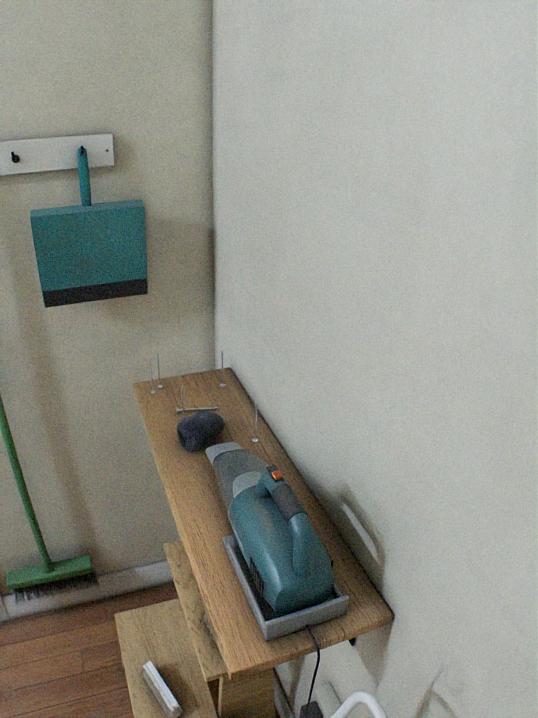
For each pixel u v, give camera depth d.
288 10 0.702
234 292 1.172
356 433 0.726
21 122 0.988
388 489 0.663
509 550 0.459
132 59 1.010
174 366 1.397
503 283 0.425
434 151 0.477
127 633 1.324
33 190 1.061
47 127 1.012
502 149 0.397
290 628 0.648
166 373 1.397
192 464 0.964
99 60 0.987
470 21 0.398
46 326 1.213
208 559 0.767
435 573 0.581
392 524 0.664
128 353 1.329
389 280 0.592
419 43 0.463
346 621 0.674
